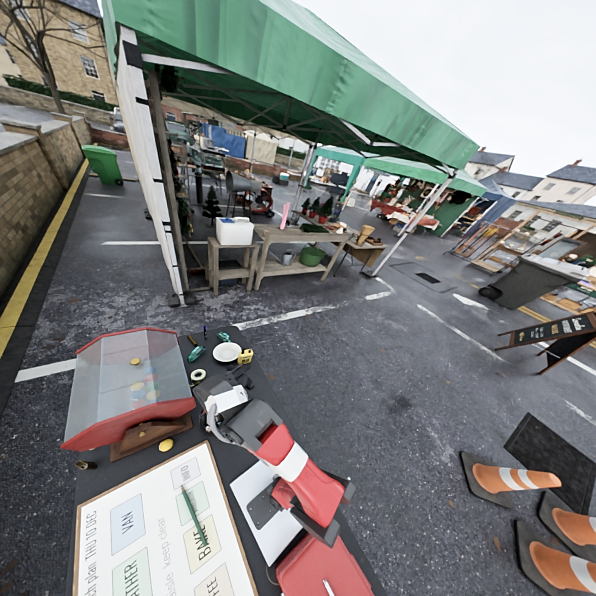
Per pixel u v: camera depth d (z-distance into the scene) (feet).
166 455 2.126
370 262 11.551
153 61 2.865
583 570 3.138
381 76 6.124
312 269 9.197
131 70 2.803
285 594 1.489
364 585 1.589
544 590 3.306
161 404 1.694
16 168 7.983
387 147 9.706
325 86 3.866
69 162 15.111
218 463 2.163
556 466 5.068
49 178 10.801
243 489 2.021
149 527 1.721
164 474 1.997
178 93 8.984
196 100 9.280
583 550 3.814
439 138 6.026
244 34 2.963
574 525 3.897
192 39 2.808
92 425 1.483
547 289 11.076
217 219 5.754
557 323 7.977
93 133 27.850
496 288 12.730
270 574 1.672
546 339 7.357
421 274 14.130
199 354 3.088
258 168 40.667
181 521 1.784
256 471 2.153
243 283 8.528
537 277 11.060
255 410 1.177
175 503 1.860
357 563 1.703
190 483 1.985
